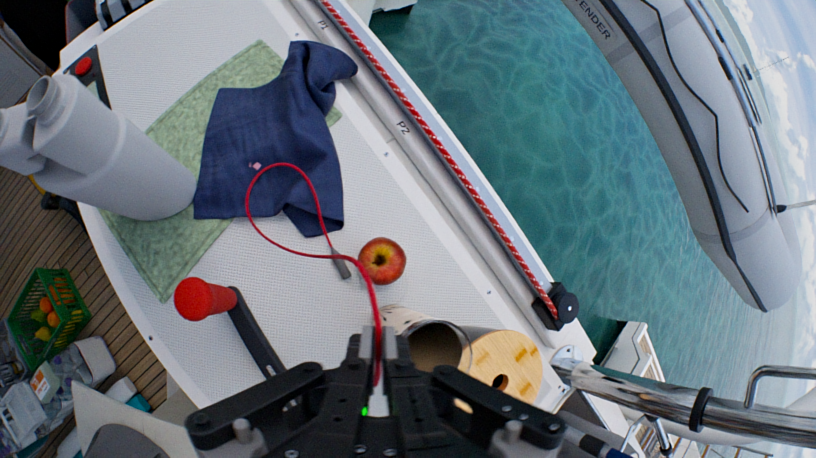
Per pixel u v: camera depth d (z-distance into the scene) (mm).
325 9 397
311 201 337
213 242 300
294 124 322
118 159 138
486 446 88
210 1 317
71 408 447
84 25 293
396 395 85
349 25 406
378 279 326
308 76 329
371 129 406
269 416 74
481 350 307
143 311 246
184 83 299
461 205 460
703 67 615
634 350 2521
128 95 257
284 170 340
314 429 63
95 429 223
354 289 365
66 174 109
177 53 294
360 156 393
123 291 237
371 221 387
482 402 90
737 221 738
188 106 297
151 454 259
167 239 271
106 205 167
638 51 714
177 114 289
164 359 248
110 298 714
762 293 848
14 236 436
